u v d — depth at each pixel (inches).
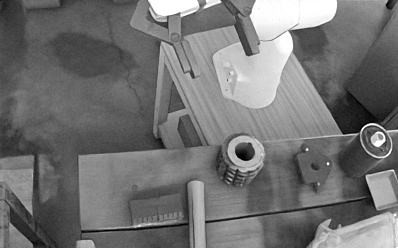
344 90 78.48
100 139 66.23
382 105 72.35
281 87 46.91
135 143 66.77
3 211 28.54
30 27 75.74
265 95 43.68
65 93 69.53
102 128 67.25
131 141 66.84
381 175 34.83
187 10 17.40
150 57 75.72
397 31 60.97
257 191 33.17
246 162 30.67
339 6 91.10
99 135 66.55
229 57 44.39
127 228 30.39
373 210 33.64
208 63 47.13
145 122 68.91
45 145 64.27
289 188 33.68
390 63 65.72
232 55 44.03
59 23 77.08
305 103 46.29
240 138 31.61
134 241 29.82
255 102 44.27
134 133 67.63
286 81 47.45
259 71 40.30
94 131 66.78
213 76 46.31
